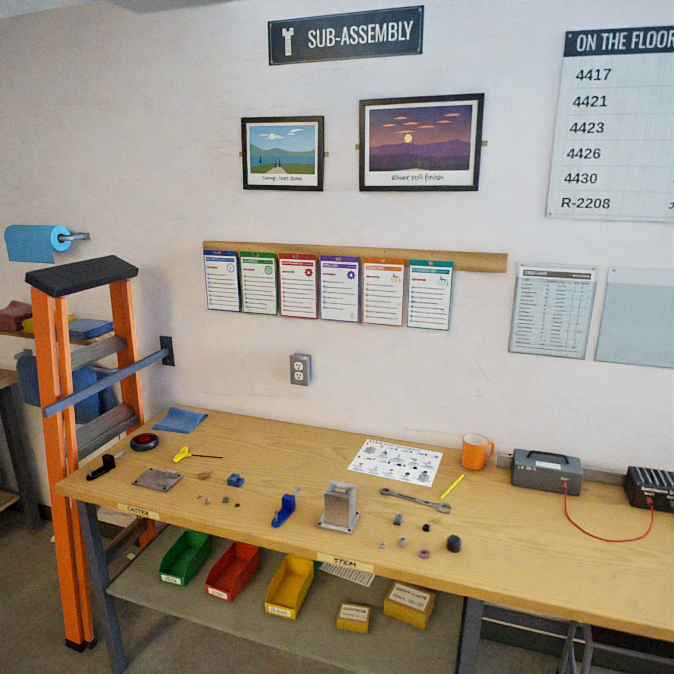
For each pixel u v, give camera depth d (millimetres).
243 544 1821
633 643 1427
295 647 1494
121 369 1827
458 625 1567
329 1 1483
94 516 1638
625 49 1283
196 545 1902
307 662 1893
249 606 1642
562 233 1467
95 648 1939
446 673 1409
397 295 1660
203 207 1823
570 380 1584
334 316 1755
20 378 2259
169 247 1920
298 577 1760
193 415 1971
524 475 1526
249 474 1616
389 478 1594
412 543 1306
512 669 1856
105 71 1788
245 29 1586
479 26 1378
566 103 1363
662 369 1486
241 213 1781
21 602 2148
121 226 1963
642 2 1244
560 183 1427
